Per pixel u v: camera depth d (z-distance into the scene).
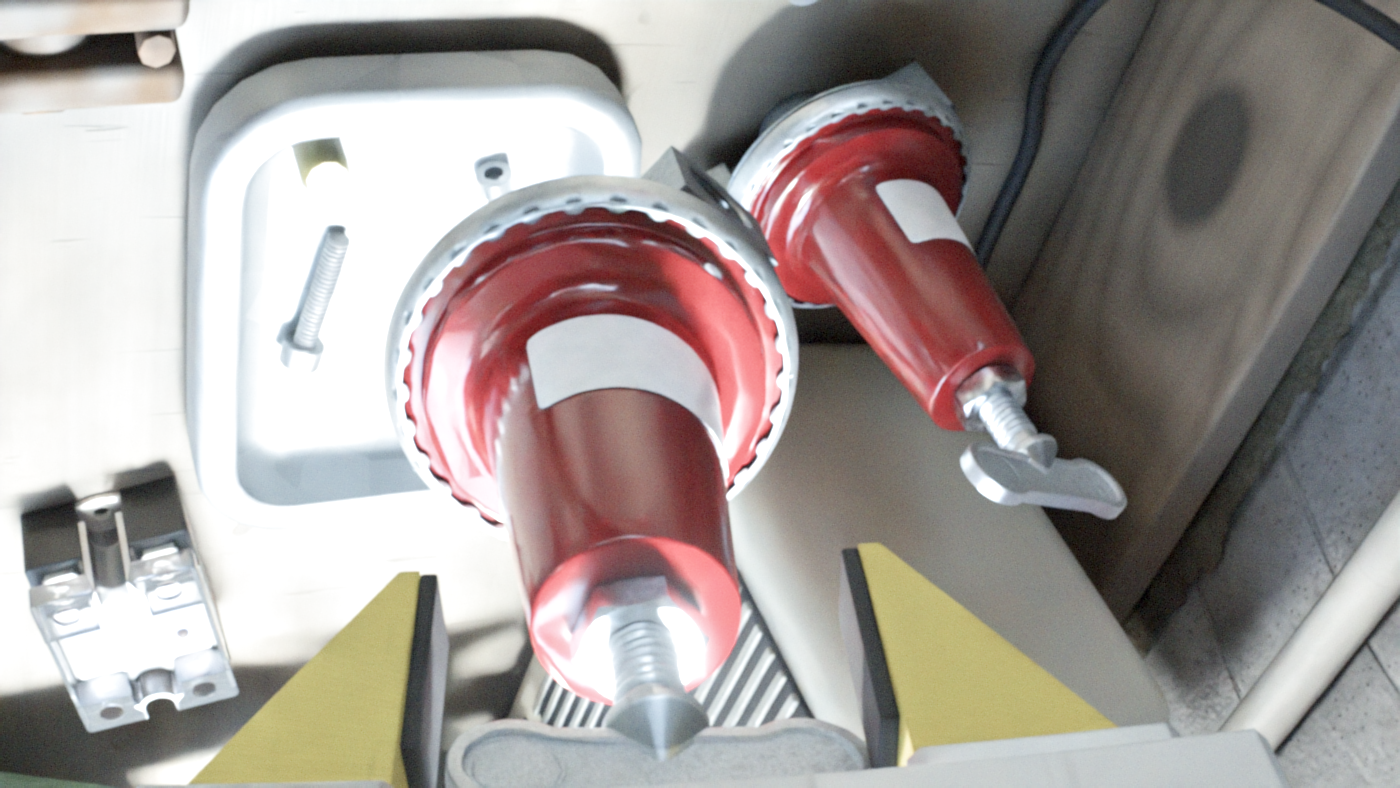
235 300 0.334
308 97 0.308
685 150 0.381
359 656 0.163
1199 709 0.435
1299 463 0.397
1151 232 0.411
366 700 0.157
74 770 0.462
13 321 0.340
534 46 0.344
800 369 0.420
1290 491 0.400
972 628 0.164
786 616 0.359
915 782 0.121
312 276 0.361
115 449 0.379
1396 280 0.363
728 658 0.377
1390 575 0.347
